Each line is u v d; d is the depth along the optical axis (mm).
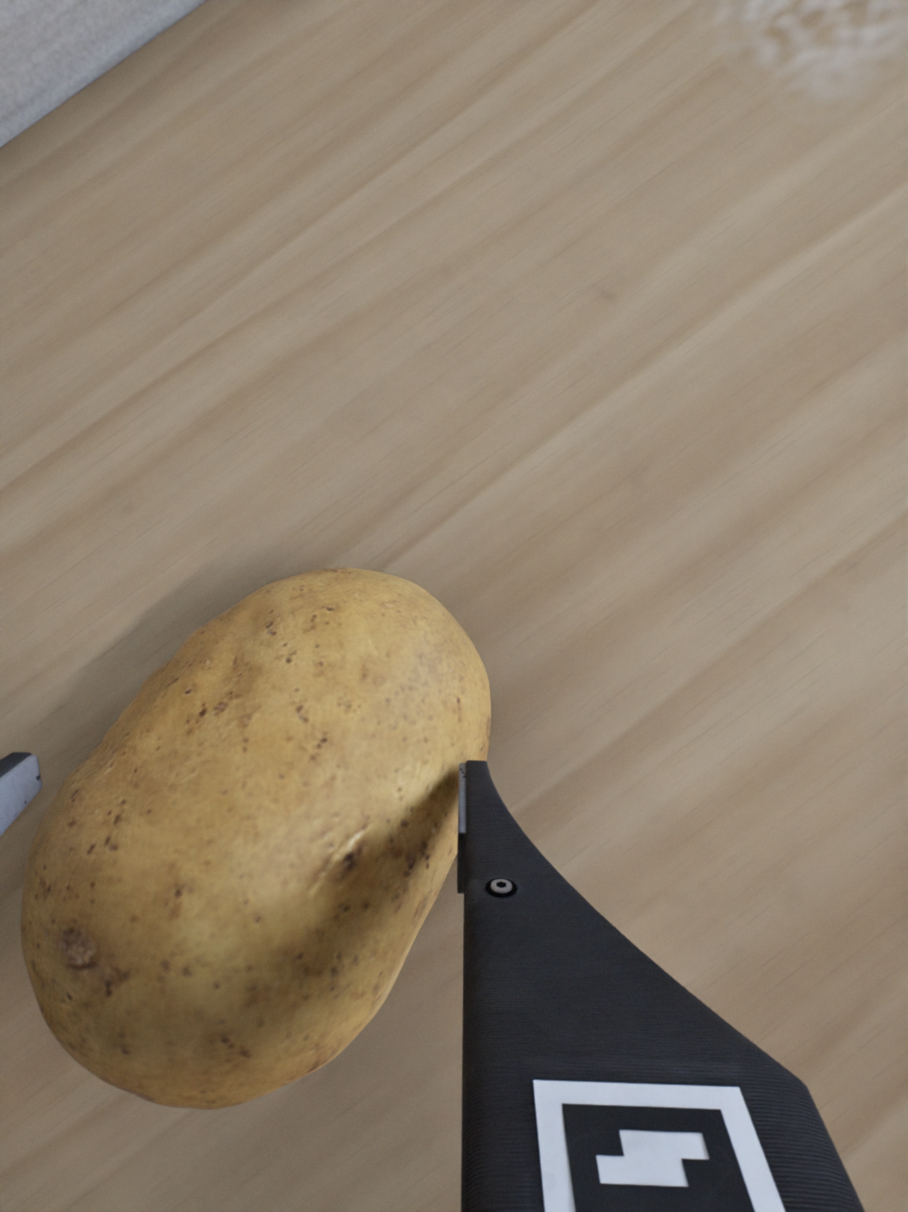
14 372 236
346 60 247
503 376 210
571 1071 71
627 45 232
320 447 213
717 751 178
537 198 223
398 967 140
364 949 126
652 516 194
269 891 118
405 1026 173
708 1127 65
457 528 201
